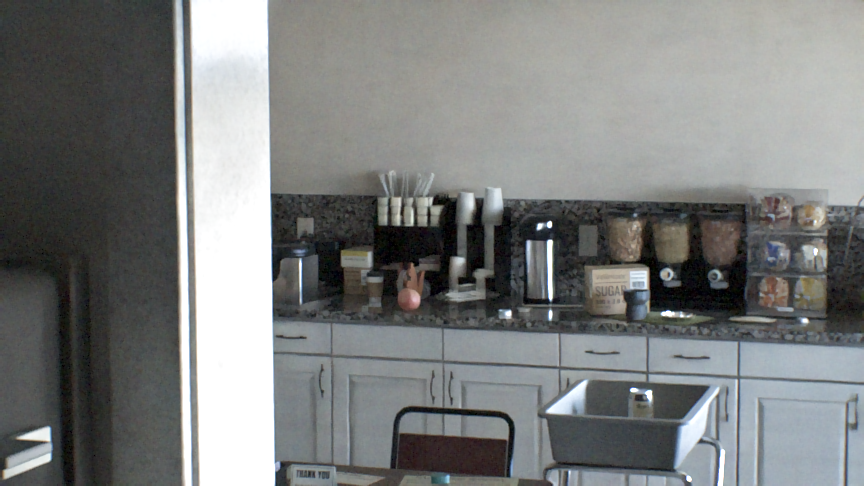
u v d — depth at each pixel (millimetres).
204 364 1522
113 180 1501
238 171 1575
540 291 6529
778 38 6408
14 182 1550
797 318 6047
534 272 6528
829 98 6370
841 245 6387
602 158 6662
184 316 1498
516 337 6177
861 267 6371
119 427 1522
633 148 6620
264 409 1640
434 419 6306
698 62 6510
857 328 5892
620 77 6610
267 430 1648
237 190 1574
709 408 5979
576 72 6663
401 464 4917
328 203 7021
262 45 1614
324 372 6427
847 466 5849
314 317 6398
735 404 5949
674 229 6375
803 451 5890
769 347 5893
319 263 6872
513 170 6780
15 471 1411
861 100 6334
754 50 6440
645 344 6030
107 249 1511
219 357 1549
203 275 1516
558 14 6664
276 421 6510
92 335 1539
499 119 6778
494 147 6795
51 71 1527
